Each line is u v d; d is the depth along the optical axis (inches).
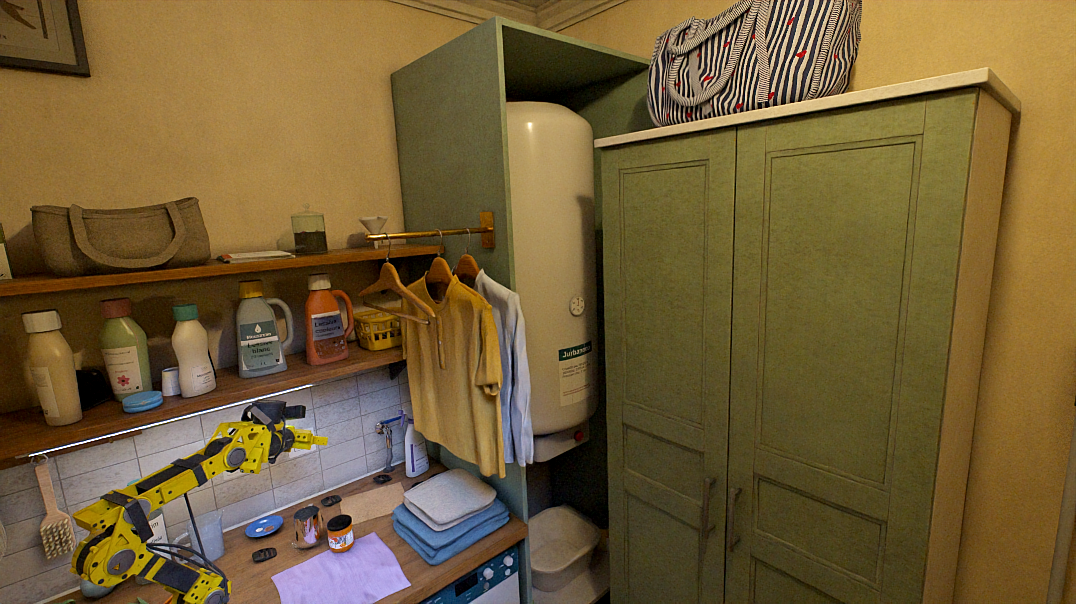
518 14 75.86
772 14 42.39
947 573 43.58
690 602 52.00
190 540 55.47
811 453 40.03
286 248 59.22
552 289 61.51
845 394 37.42
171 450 53.40
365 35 62.77
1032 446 43.03
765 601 45.25
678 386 48.99
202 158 52.77
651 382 51.51
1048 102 39.25
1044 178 40.05
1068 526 40.20
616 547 59.09
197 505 55.57
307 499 63.50
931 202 31.60
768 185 39.29
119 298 46.14
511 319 46.93
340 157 62.29
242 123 54.87
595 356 69.01
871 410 36.24
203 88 52.20
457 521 53.02
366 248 61.36
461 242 58.23
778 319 40.42
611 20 69.79
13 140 43.52
